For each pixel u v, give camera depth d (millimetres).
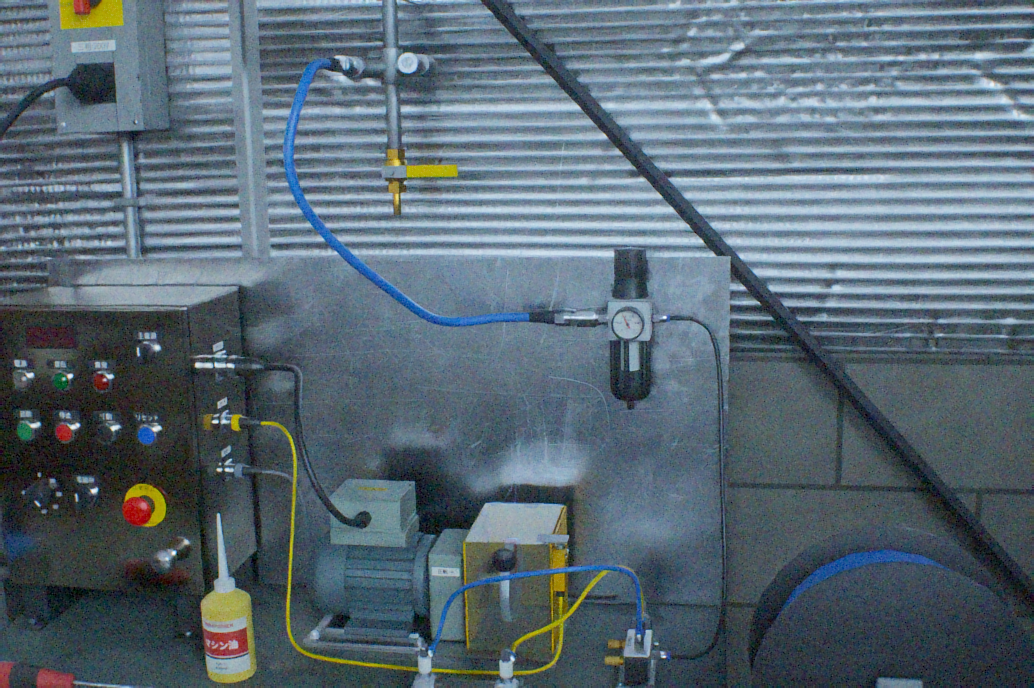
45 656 1508
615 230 1659
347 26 1663
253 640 1455
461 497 1672
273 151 1718
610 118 1593
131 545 1551
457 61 1648
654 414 1602
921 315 1612
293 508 1581
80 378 1515
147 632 1582
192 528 1531
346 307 1644
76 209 1788
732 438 1690
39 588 1603
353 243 1725
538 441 1637
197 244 1766
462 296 1613
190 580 1547
